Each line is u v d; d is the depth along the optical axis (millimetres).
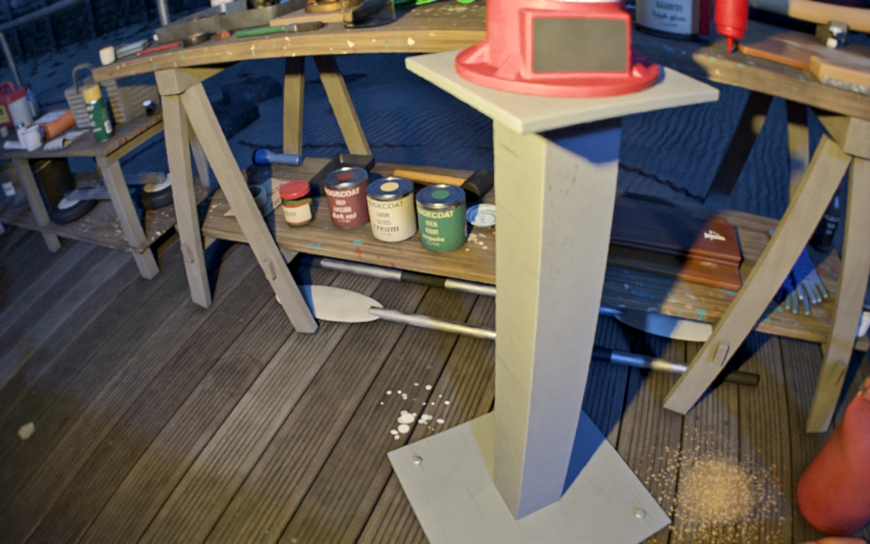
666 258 1118
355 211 1305
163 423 1206
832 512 746
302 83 1595
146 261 1679
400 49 820
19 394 1284
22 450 1113
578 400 779
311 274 1656
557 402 756
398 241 1265
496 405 861
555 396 744
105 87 1484
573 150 510
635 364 1231
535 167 522
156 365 1373
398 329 1428
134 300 1626
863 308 824
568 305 640
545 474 880
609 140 522
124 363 1391
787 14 893
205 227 1414
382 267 1656
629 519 919
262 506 1020
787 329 925
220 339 1445
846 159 643
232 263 1744
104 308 1605
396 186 1233
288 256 1363
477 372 1285
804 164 1136
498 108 411
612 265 1131
